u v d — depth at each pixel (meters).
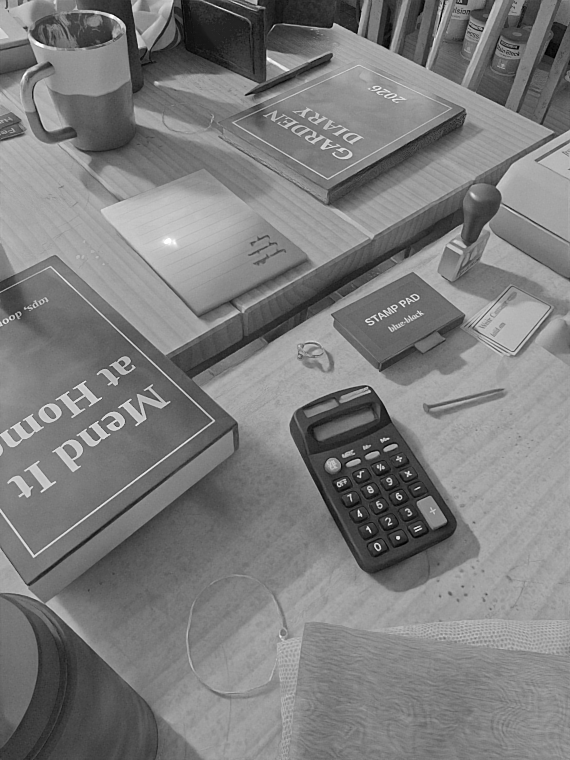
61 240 0.461
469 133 0.583
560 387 0.411
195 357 0.413
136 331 0.364
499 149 0.566
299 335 0.433
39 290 0.384
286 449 0.372
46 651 0.141
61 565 0.277
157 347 0.396
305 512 0.346
